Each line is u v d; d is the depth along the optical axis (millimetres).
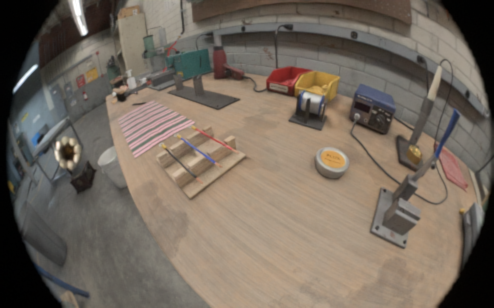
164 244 175
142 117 495
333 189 237
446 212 127
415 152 234
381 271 117
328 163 255
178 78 646
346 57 501
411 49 272
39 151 821
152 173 281
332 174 244
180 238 185
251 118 426
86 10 1624
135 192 244
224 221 208
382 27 313
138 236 962
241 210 221
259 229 197
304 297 120
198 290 131
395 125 396
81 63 2926
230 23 752
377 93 356
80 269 517
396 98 431
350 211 201
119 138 399
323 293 119
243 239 187
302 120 398
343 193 228
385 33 320
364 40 386
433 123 328
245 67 887
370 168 263
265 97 543
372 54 414
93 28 2516
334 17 423
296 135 357
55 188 1175
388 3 210
